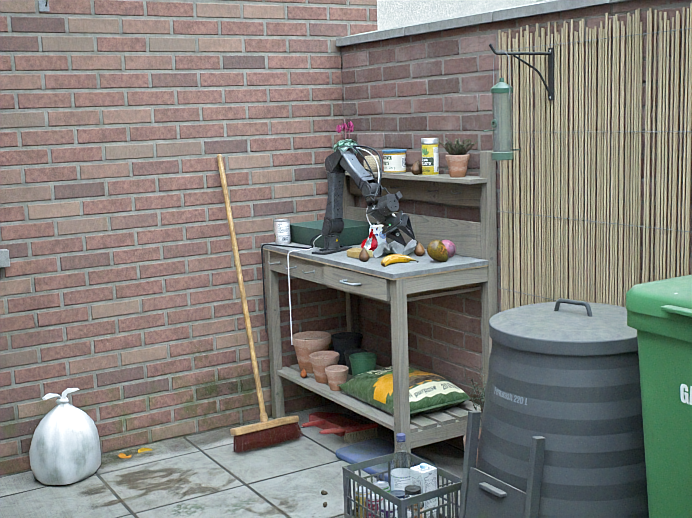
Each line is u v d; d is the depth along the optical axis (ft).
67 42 12.358
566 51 10.295
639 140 9.549
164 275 13.445
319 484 11.915
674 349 7.173
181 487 11.974
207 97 13.472
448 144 11.880
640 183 9.615
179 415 13.822
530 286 11.251
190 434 13.951
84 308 12.891
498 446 8.812
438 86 12.461
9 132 12.107
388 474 11.112
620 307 9.280
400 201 13.548
